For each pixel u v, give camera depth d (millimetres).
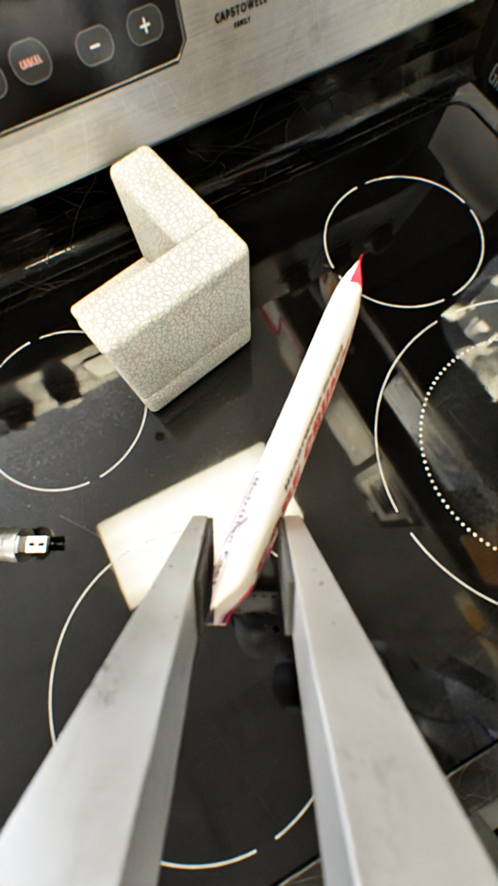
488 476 317
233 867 259
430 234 378
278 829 263
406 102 414
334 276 370
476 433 326
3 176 271
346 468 323
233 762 274
